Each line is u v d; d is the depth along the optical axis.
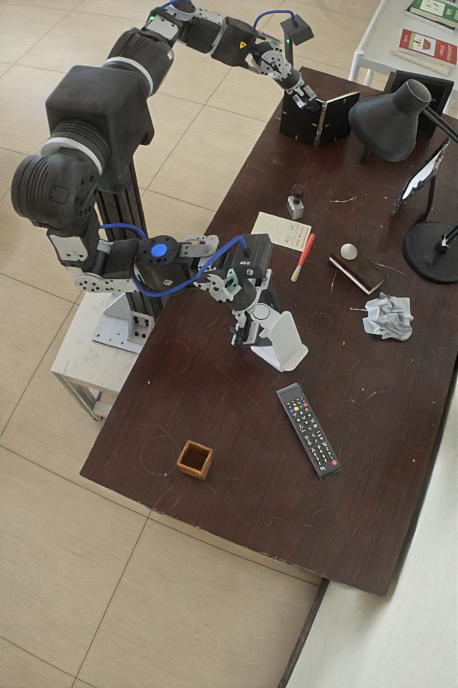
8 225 2.082
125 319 1.384
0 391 1.790
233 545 1.615
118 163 0.757
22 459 1.696
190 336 1.080
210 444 0.992
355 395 1.041
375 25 1.641
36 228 2.077
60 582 1.538
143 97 0.756
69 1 2.825
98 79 0.702
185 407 1.019
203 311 1.104
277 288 1.132
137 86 0.720
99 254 0.887
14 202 0.675
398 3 1.726
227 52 0.996
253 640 1.493
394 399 1.040
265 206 1.221
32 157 0.676
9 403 1.773
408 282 1.152
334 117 1.228
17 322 1.902
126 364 1.347
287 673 1.394
